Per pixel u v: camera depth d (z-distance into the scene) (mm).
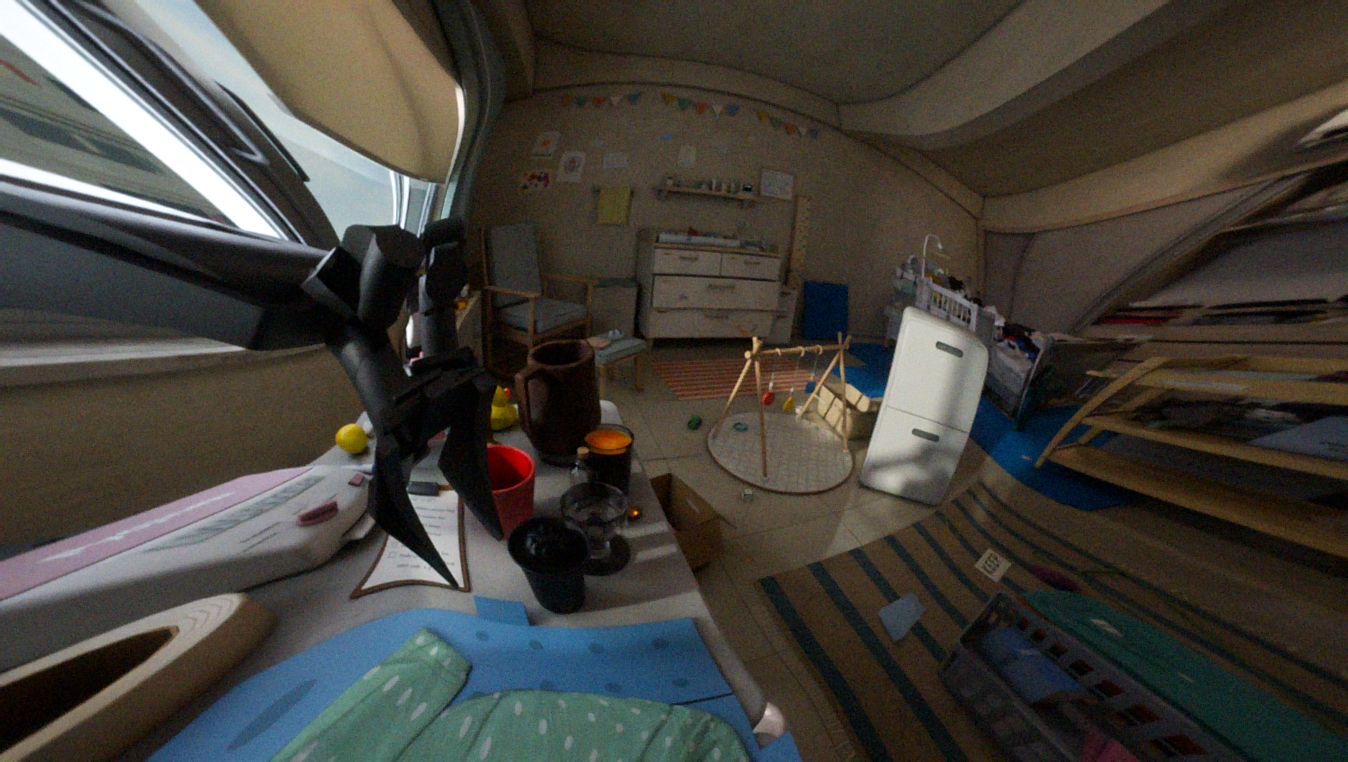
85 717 244
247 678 271
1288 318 3258
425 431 215
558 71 2301
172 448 518
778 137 3406
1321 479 1833
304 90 771
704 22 1896
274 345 172
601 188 3098
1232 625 1222
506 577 418
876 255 4319
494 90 1533
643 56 2468
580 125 2826
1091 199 3676
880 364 3761
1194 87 2795
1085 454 1950
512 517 462
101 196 179
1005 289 4569
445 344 427
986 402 3171
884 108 2556
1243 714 864
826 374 2277
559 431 620
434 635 273
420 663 255
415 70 1160
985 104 1883
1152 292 3687
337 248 167
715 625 401
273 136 740
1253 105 3203
